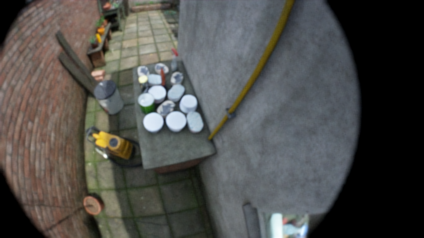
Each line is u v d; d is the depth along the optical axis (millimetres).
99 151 1520
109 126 1774
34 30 519
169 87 1070
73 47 1480
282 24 191
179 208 1270
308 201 146
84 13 1642
